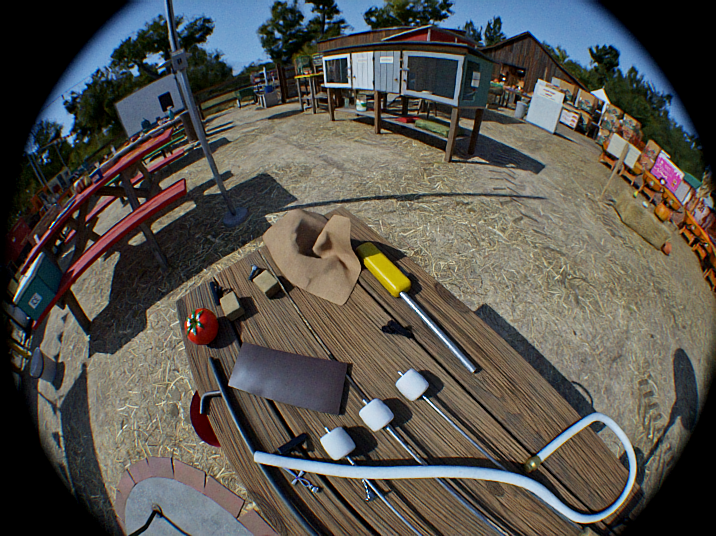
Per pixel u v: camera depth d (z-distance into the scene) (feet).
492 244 4.223
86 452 1.211
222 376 0.884
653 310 2.832
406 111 8.234
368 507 0.567
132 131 13.423
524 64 24.552
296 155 7.163
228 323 1.057
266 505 0.546
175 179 7.428
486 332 0.999
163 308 3.418
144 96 11.836
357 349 0.979
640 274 3.611
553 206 5.313
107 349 2.727
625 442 0.478
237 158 7.694
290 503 0.542
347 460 0.692
